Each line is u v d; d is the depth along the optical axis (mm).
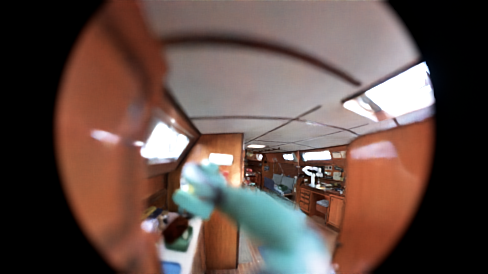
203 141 1205
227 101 532
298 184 2778
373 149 298
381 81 273
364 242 199
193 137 992
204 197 256
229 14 153
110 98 88
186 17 142
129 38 95
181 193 431
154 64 184
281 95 501
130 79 118
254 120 879
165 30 155
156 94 221
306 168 2695
